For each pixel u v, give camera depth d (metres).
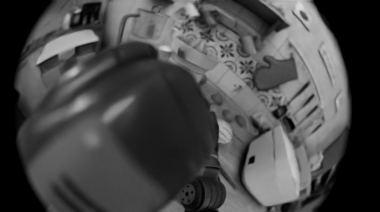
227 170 0.272
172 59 0.293
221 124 0.290
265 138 0.283
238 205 0.192
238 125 0.450
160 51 0.370
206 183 0.121
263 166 0.193
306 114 0.302
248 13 0.275
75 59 0.246
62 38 0.200
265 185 0.165
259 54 0.379
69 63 0.223
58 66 0.174
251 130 0.512
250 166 0.241
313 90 0.216
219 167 0.151
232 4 0.285
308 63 0.185
